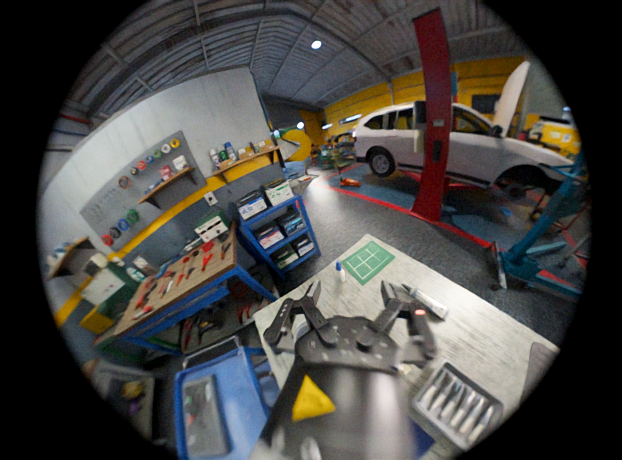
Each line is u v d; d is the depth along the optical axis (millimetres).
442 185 1218
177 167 606
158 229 681
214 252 709
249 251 1349
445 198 1754
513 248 423
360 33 1527
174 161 574
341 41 1874
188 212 832
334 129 9030
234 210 1096
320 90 5694
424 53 410
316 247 1498
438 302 211
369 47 2056
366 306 302
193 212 862
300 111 8586
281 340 76
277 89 5314
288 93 5927
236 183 1014
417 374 114
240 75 582
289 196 1109
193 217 875
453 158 1202
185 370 160
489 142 631
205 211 930
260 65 2994
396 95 3999
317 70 3790
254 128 892
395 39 1419
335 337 66
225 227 896
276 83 4668
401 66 2591
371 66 2891
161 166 554
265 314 347
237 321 868
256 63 2741
